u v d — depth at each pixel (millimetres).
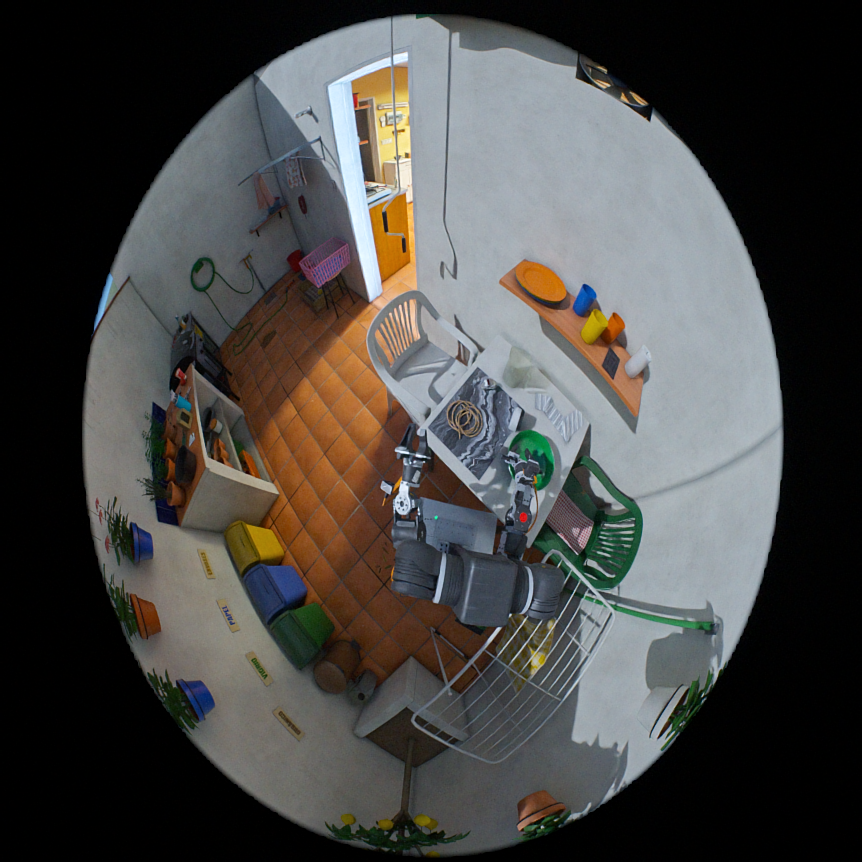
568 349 913
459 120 416
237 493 1129
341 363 1967
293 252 2350
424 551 412
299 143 788
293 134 693
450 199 781
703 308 233
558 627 986
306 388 1890
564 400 1062
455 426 994
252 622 836
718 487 328
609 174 263
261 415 1812
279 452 1705
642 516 792
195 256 1041
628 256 416
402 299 1158
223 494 1003
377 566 1467
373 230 1723
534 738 443
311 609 1223
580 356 878
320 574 1427
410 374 1455
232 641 582
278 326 2162
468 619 342
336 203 1273
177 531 628
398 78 929
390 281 2311
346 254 1678
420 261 1252
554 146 321
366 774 414
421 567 394
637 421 772
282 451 1708
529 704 668
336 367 1952
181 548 600
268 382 1923
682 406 497
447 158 604
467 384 1073
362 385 1892
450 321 1484
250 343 2113
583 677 548
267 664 688
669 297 356
